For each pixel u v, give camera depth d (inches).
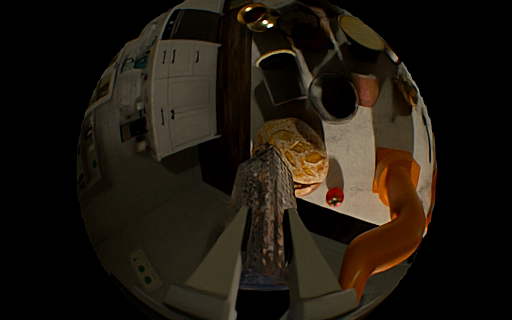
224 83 63.27
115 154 46.94
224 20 45.92
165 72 40.02
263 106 17.80
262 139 15.76
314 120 14.88
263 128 15.97
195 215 74.87
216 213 77.66
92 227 29.49
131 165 57.47
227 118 70.20
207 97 62.44
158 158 50.14
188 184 95.32
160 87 41.37
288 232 2.63
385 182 9.52
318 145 13.50
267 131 15.30
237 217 2.97
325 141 15.01
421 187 7.81
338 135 13.88
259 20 9.30
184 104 53.98
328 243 57.80
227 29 48.38
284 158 14.41
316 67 12.15
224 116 70.86
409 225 3.65
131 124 46.05
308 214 62.87
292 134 13.87
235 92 61.88
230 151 76.98
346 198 15.54
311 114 14.82
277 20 9.46
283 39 12.35
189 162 91.82
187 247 55.74
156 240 55.04
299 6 8.05
